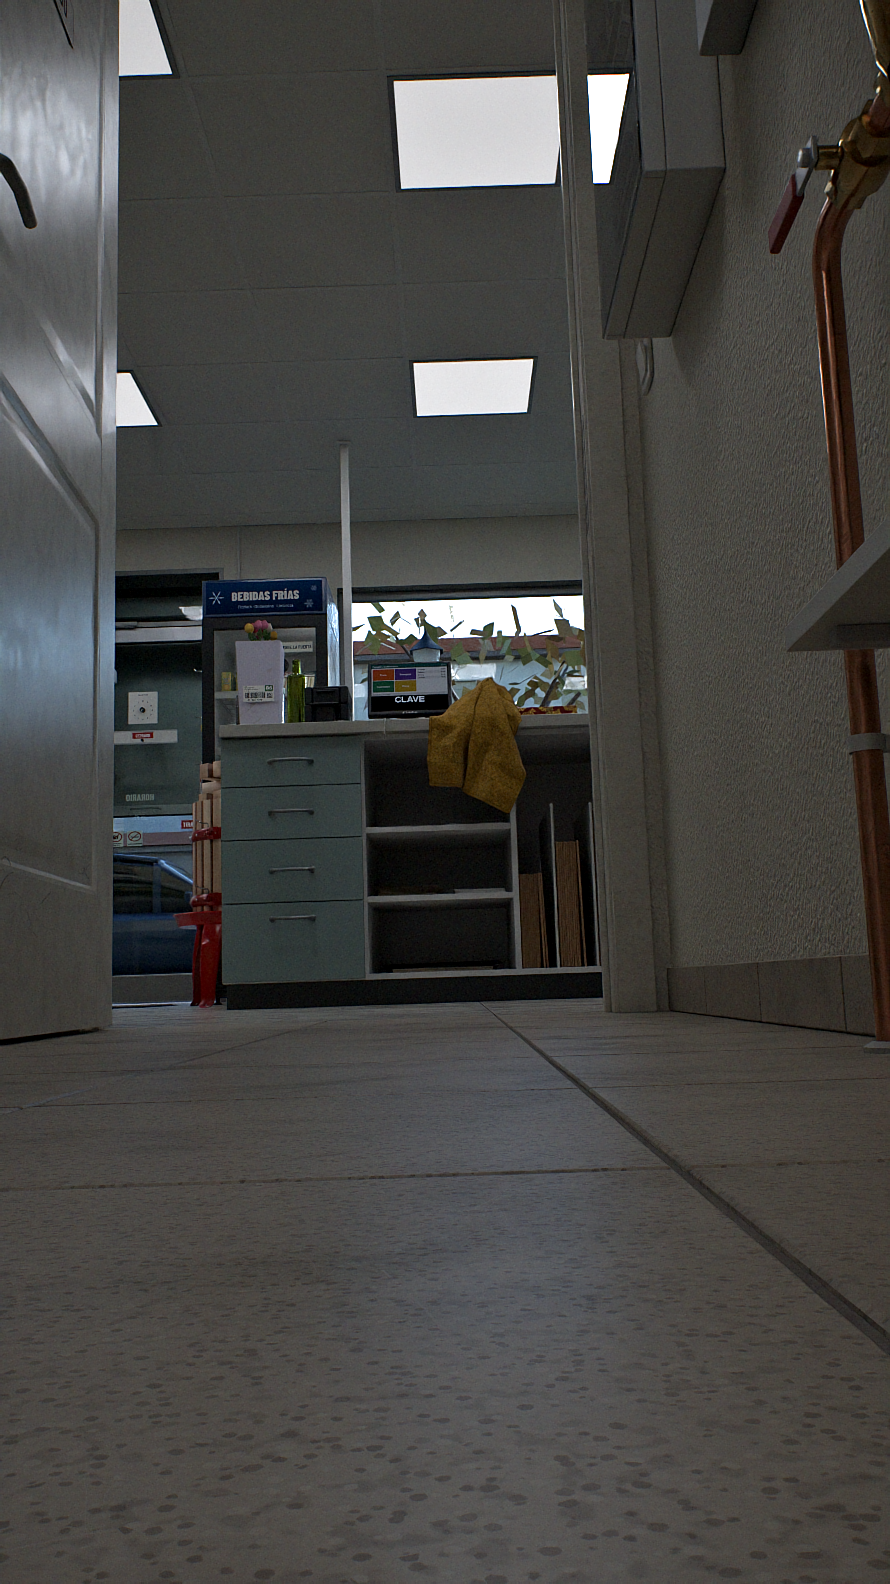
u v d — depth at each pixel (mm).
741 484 1555
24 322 1766
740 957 1648
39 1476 155
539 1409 173
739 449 1559
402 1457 157
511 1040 1273
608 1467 152
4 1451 164
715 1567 125
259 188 4429
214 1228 314
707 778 1821
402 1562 129
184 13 3626
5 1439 169
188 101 3982
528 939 4044
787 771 1388
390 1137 491
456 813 4668
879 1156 398
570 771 4689
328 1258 275
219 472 6839
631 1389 180
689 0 1613
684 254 1762
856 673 931
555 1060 931
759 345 1446
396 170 4341
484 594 7670
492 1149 445
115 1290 252
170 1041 1551
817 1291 241
